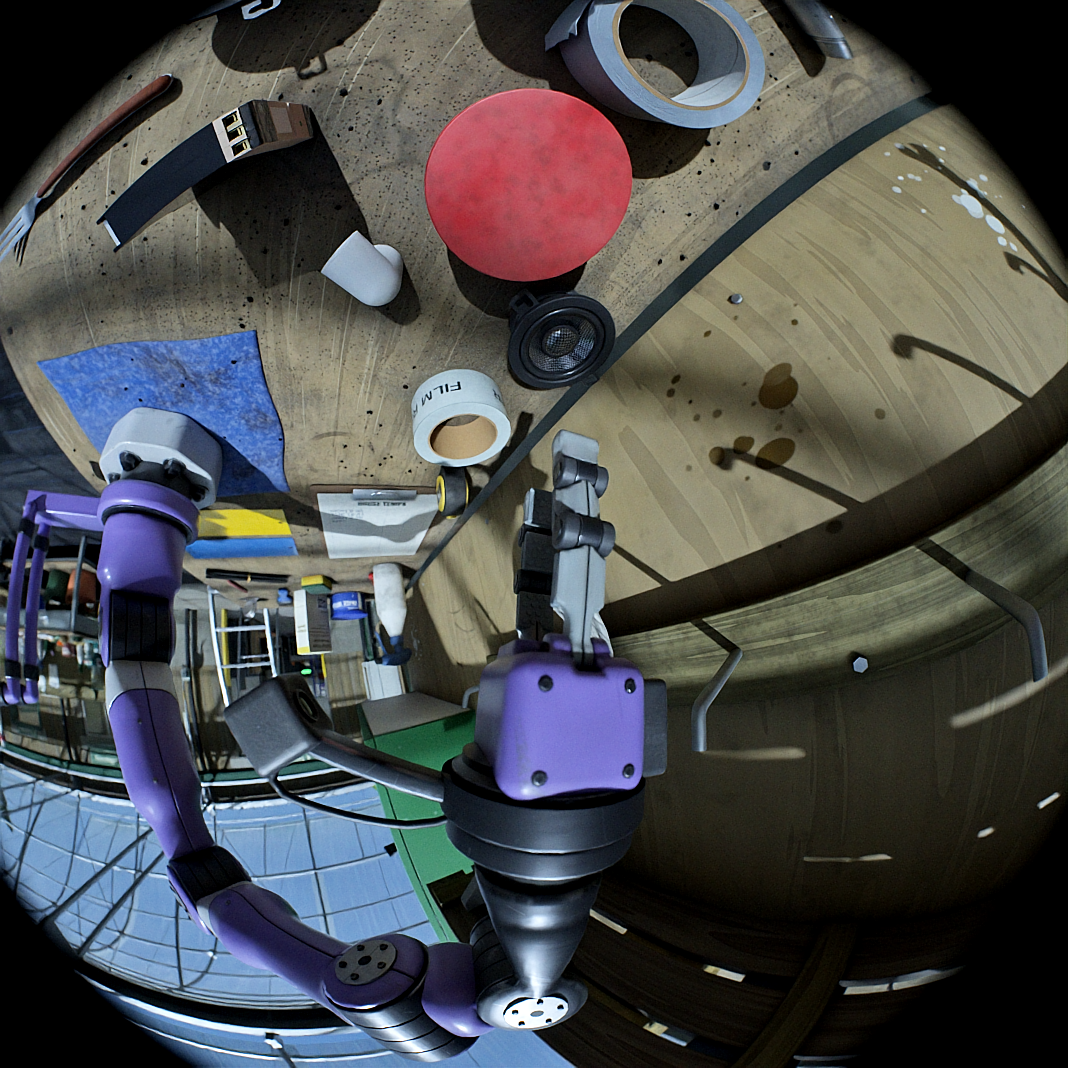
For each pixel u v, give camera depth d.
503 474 2.129
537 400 0.336
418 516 0.541
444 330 0.220
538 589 0.141
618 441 0.278
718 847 0.162
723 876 0.147
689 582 0.222
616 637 0.259
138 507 0.140
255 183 0.059
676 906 0.159
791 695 0.133
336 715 3.834
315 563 0.632
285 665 7.002
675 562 0.233
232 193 0.056
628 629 0.274
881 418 0.096
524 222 0.107
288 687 0.067
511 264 0.130
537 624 0.129
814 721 0.129
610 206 0.100
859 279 0.078
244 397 0.201
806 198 0.078
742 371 0.171
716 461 0.198
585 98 0.058
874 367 0.092
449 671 0.704
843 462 0.122
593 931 0.158
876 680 0.099
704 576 0.211
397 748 0.473
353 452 0.335
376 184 0.096
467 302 0.200
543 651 0.083
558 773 0.060
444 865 0.399
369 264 0.119
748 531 0.181
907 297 0.054
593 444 0.119
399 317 0.196
